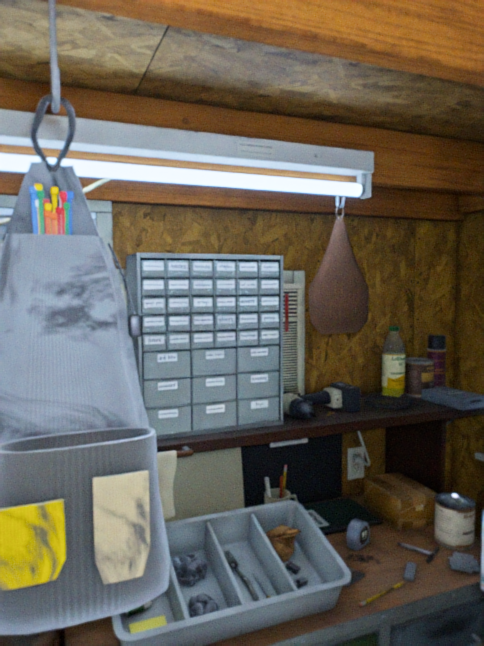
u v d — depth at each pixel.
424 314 1.884
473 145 1.407
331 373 1.746
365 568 1.329
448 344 1.937
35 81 0.987
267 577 1.228
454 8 0.595
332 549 1.212
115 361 0.461
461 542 1.415
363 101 1.104
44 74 0.955
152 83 1.000
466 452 1.909
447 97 1.083
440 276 1.902
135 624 1.067
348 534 1.428
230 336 1.331
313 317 1.303
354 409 1.532
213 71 0.945
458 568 1.313
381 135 1.290
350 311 1.267
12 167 0.944
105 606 0.400
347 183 1.295
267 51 0.866
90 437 0.432
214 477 1.531
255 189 1.558
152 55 0.878
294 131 1.197
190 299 1.284
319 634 1.094
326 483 1.752
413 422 1.513
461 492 1.938
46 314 0.437
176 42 0.832
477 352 1.847
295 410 1.446
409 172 1.330
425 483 1.657
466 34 0.604
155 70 0.939
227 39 0.823
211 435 1.307
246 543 1.331
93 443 0.433
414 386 1.739
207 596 1.142
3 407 0.416
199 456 1.521
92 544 0.394
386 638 1.188
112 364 0.459
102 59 0.893
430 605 1.210
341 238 1.275
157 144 1.026
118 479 0.389
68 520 0.387
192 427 1.307
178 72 0.949
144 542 0.400
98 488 0.384
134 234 1.465
